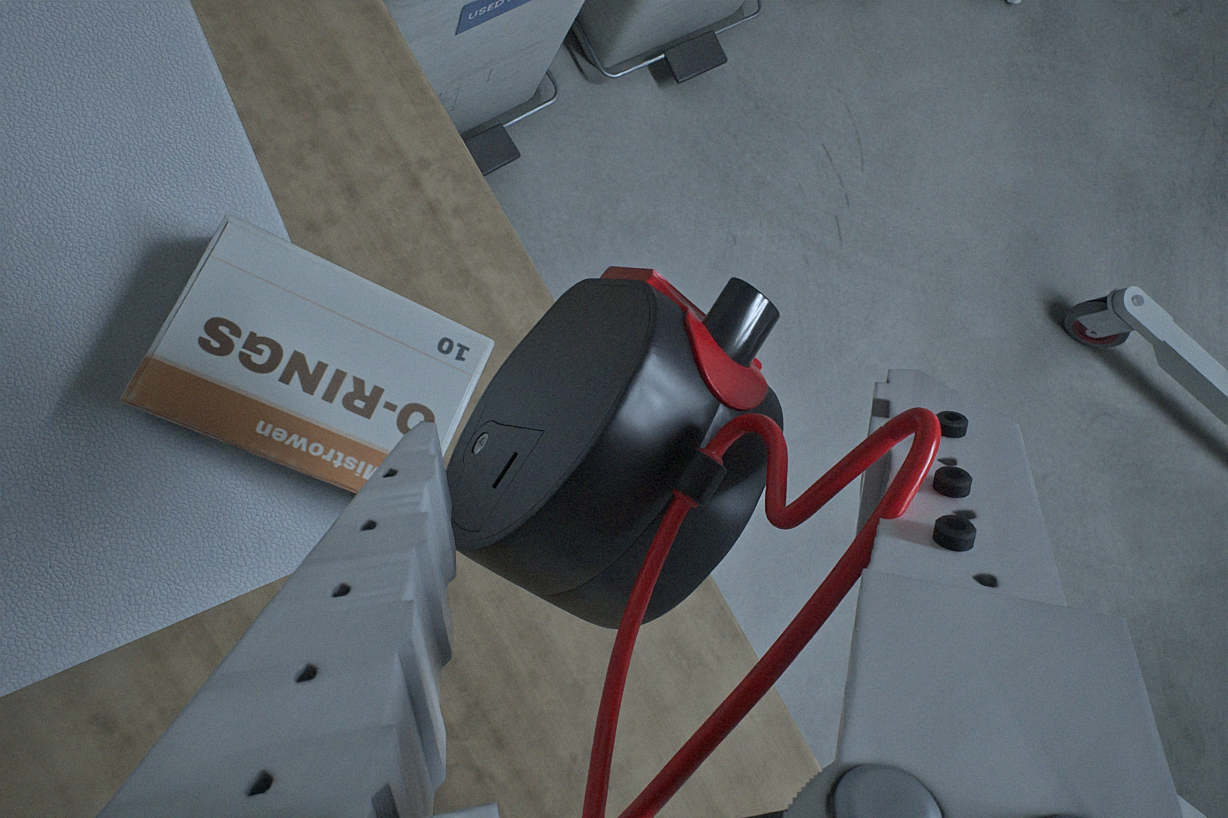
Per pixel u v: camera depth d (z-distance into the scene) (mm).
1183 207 1650
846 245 1376
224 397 190
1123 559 1499
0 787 191
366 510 90
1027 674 53
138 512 202
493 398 138
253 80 225
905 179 1432
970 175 1481
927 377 110
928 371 1404
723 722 83
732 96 1332
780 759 255
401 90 238
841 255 1371
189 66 217
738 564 1244
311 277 200
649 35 1211
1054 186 1545
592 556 111
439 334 208
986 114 1508
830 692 1273
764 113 1349
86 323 203
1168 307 1607
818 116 1385
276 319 196
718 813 247
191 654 205
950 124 1478
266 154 224
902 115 1444
